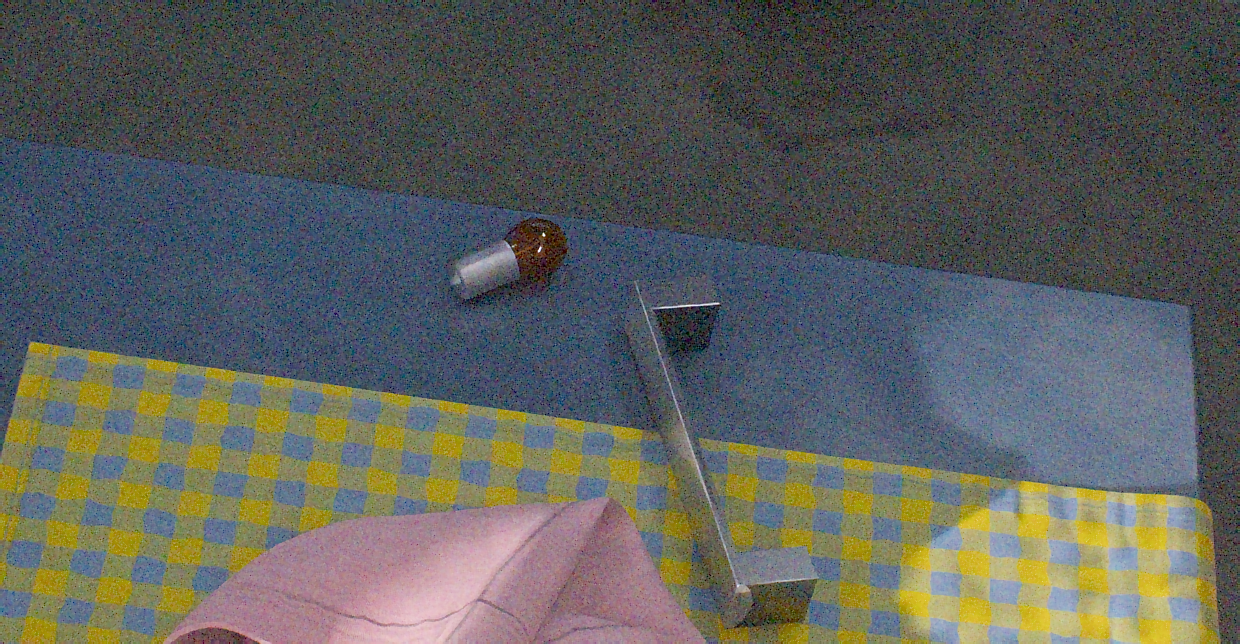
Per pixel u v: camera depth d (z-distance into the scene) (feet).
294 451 4.170
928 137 9.167
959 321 4.450
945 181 9.069
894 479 4.260
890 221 8.949
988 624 4.132
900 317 4.441
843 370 4.370
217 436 4.170
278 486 4.132
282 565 3.963
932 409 4.346
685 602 4.096
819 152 9.079
